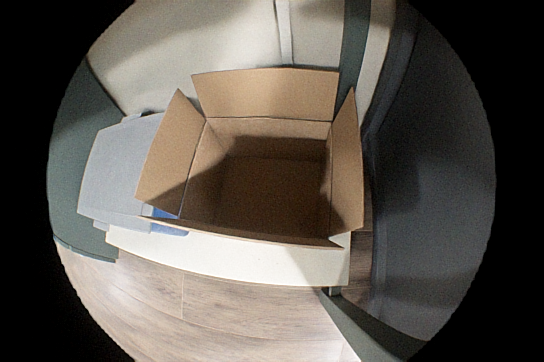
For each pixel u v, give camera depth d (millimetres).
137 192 253
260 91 341
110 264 656
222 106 382
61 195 295
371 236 615
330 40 361
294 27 342
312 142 451
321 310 545
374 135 539
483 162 112
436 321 128
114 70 401
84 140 409
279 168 540
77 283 589
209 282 614
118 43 301
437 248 217
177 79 497
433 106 232
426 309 184
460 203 172
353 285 563
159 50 383
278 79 315
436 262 209
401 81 341
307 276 437
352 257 599
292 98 345
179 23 314
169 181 321
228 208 514
